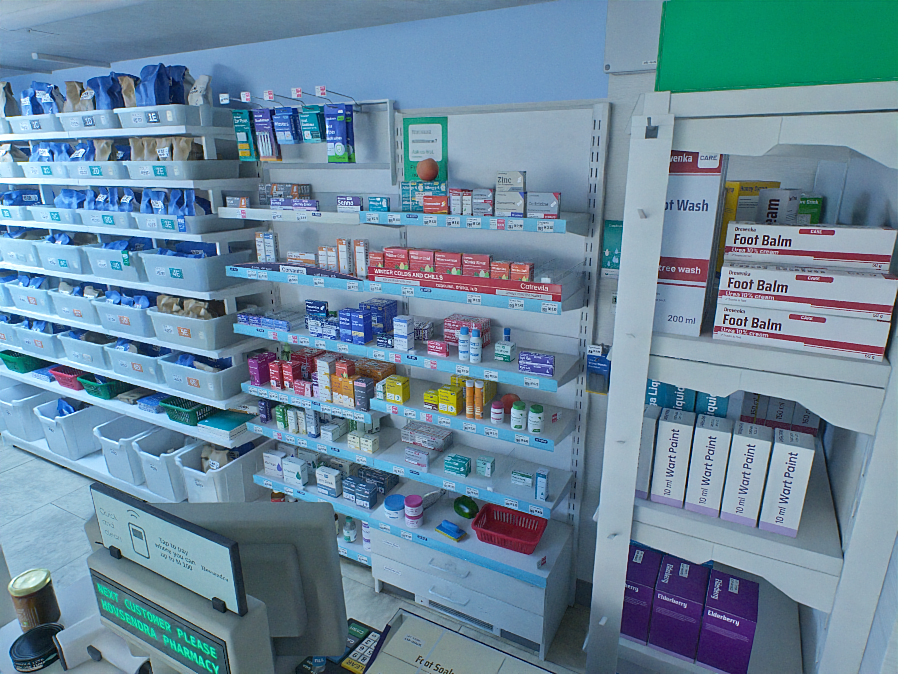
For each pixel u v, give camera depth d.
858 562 0.588
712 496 0.665
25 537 2.892
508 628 2.165
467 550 2.164
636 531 0.709
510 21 1.907
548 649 2.197
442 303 2.313
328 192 2.467
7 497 3.238
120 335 2.829
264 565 0.705
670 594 0.722
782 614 0.811
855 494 0.595
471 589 2.206
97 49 2.547
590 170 1.888
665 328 0.637
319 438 2.525
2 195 3.108
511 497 2.066
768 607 0.824
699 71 0.550
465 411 2.152
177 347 2.632
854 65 0.494
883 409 0.540
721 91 0.536
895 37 0.476
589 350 1.914
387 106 2.149
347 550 2.585
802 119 0.514
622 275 0.612
